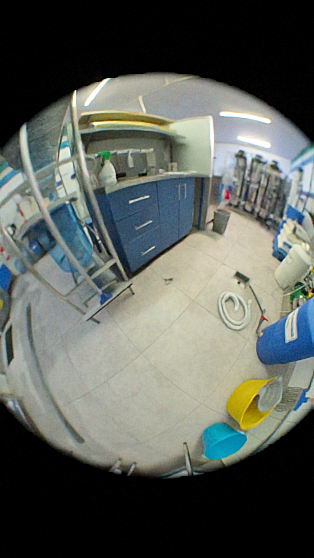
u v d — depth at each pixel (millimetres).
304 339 189
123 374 604
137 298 1002
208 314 852
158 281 1100
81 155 213
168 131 573
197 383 531
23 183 109
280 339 374
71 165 1344
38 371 451
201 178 1079
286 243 916
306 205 671
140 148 770
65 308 962
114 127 321
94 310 681
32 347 610
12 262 1285
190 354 677
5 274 1022
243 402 253
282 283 842
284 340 336
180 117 1045
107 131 340
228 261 1191
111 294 751
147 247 1024
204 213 1424
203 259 1236
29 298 1060
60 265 1440
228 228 1667
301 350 184
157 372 614
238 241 1428
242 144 1893
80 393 445
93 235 1286
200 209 1380
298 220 815
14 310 897
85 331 815
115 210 616
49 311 933
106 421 307
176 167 1092
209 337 736
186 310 897
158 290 1038
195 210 1500
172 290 1026
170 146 929
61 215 1977
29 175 101
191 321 835
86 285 795
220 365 586
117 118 316
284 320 423
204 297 951
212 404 395
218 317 824
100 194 547
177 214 1057
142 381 573
